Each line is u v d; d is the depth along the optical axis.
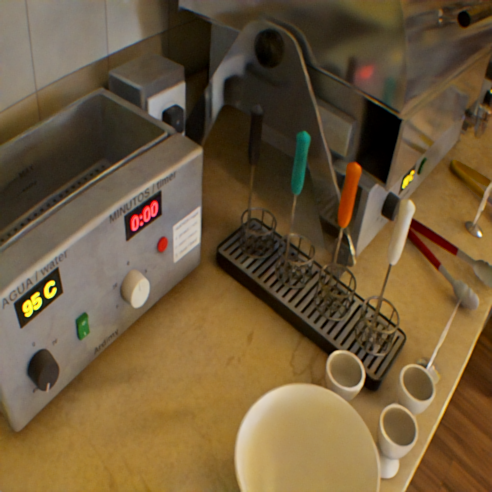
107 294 0.566
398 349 0.647
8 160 0.578
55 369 0.515
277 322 0.681
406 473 0.575
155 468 0.551
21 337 0.478
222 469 0.558
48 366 0.503
